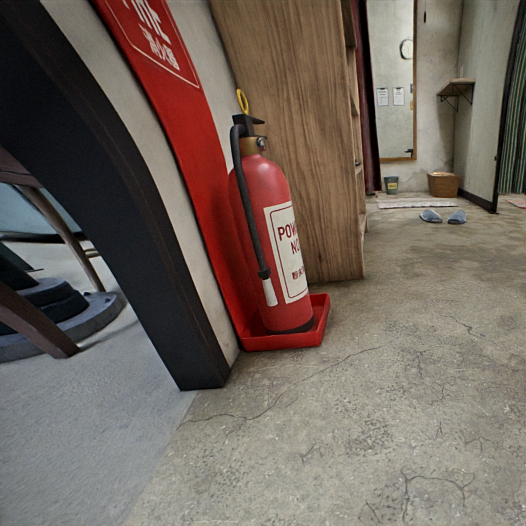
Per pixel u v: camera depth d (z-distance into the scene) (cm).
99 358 68.4
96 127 29.4
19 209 207.5
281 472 42.0
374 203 227.6
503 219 172.5
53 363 67.5
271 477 41.3
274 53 56.8
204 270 52.1
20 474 41.3
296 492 39.5
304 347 67.0
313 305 81.8
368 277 98.0
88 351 71.7
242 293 66.4
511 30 129.2
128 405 53.5
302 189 77.4
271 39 55.5
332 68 58.9
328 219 83.8
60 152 30.3
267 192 49.3
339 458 43.8
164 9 41.3
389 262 109.0
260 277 57.1
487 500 37.6
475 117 188.9
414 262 108.2
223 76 55.9
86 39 31.4
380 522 36.0
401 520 36.2
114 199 33.2
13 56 26.8
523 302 81.3
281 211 53.2
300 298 66.0
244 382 58.1
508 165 161.7
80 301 83.9
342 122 66.7
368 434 47.2
